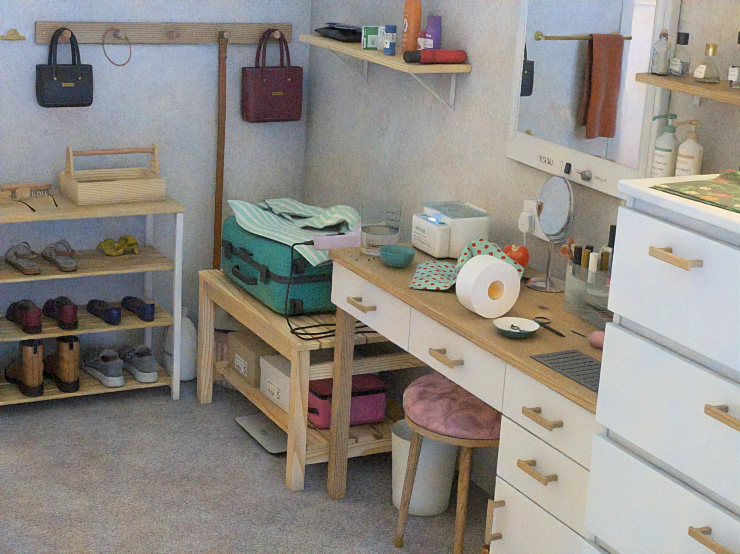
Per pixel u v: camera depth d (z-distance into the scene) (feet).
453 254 12.351
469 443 11.372
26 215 13.968
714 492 7.990
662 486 8.279
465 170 13.351
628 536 8.615
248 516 12.685
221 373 15.066
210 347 15.125
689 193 8.036
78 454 13.797
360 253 12.415
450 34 13.392
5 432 14.222
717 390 7.779
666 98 10.602
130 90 15.322
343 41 14.361
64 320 14.640
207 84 15.729
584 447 9.328
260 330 13.670
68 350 14.729
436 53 12.945
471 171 13.255
